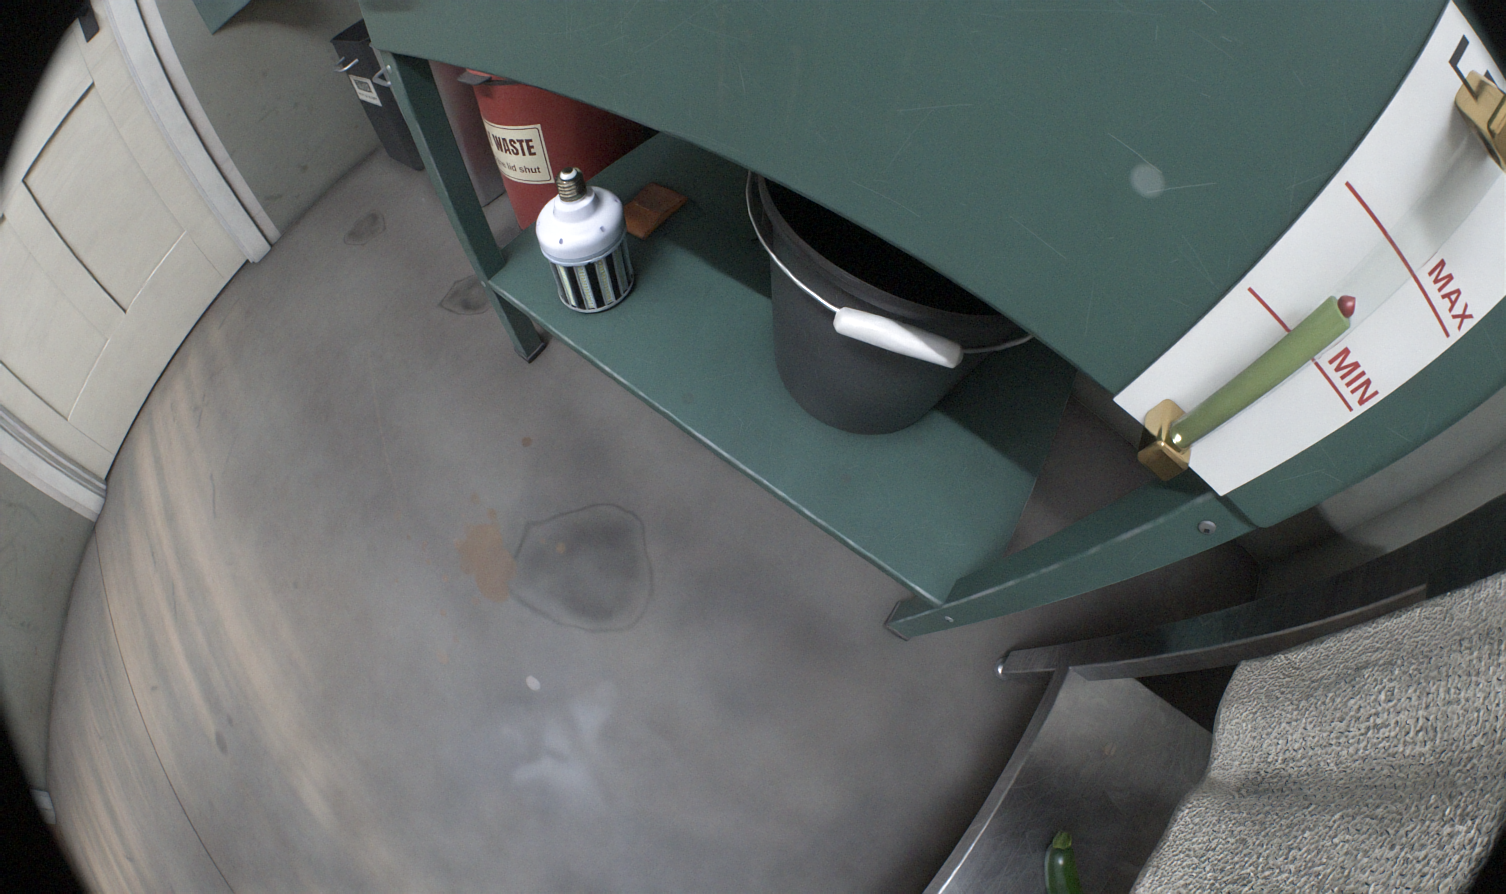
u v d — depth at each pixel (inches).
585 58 7.76
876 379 17.03
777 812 22.43
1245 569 29.90
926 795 23.18
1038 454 22.68
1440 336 2.06
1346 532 21.09
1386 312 2.68
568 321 23.23
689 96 7.45
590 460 29.10
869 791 23.18
